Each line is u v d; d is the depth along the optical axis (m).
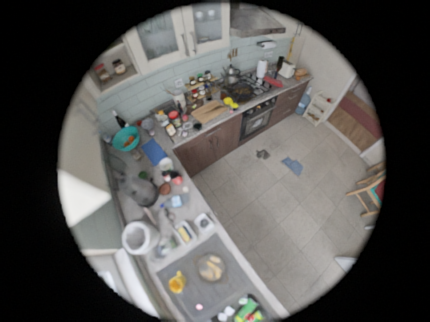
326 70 1.848
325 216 1.664
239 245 1.571
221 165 2.099
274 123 2.274
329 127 2.439
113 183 1.018
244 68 1.697
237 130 1.716
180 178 0.973
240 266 0.749
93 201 0.377
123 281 0.583
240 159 2.138
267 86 1.589
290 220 1.679
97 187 0.376
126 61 0.876
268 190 1.889
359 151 2.152
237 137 1.855
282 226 1.651
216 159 1.967
